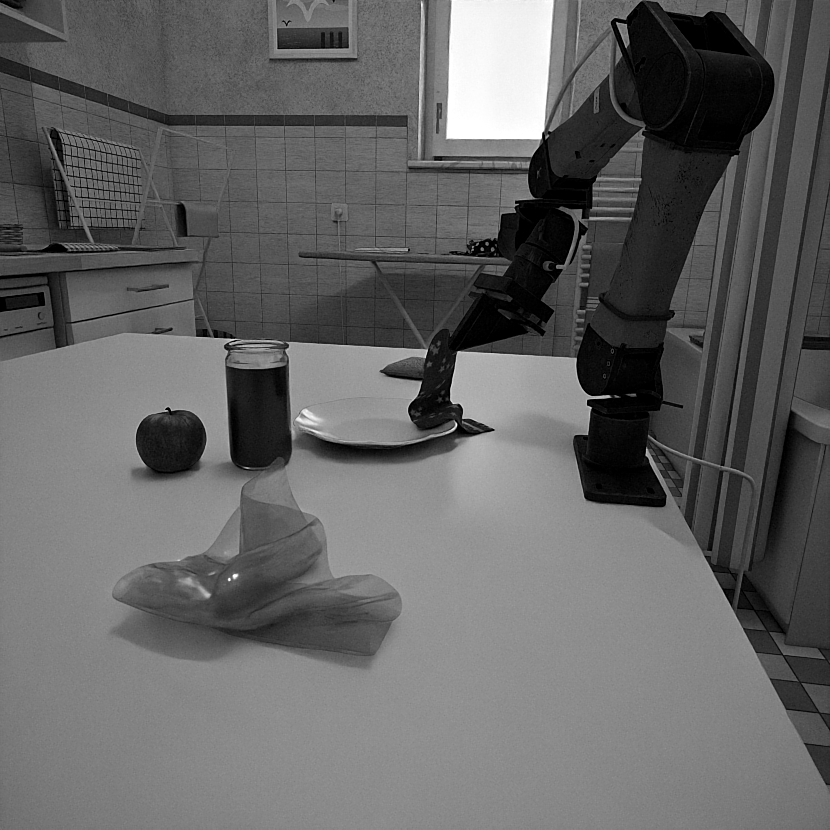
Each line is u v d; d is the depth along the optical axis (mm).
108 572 469
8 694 345
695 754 317
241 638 397
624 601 449
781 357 1502
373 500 607
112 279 1735
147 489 618
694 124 523
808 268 1492
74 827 270
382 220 3142
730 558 1648
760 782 302
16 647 383
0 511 563
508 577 477
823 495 1502
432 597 448
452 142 3180
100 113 2655
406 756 311
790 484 1618
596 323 663
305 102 3058
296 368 1177
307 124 3073
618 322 631
